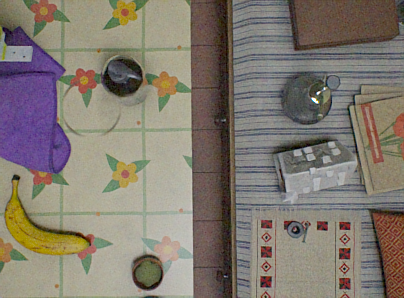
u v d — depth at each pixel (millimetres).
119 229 842
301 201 1146
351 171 1027
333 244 1140
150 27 866
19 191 846
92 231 842
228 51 1262
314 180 1024
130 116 855
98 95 857
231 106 1251
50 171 831
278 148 1154
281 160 1046
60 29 865
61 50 862
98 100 857
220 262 1580
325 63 1168
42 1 868
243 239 1167
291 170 1006
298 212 1142
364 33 1117
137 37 864
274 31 1172
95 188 847
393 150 1126
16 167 848
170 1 869
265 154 1153
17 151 834
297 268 1134
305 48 1149
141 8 868
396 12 1120
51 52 862
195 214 1590
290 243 1137
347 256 1135
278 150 1154
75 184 847
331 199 1146
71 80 859
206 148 1604
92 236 841
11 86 780
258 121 1158
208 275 1577
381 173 1122
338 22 1118
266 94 1162
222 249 1582
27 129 839
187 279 837
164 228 843
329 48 1170
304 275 1132
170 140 853
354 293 1130
